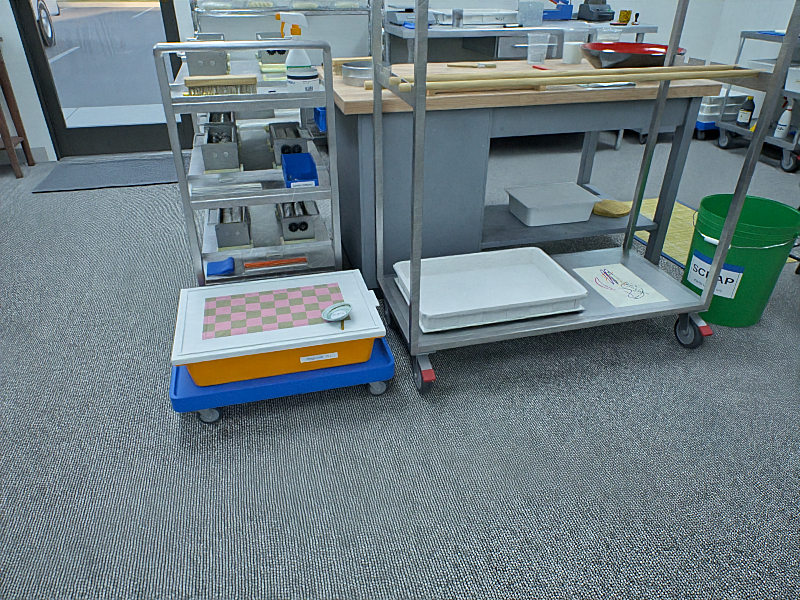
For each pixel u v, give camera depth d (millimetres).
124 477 1505
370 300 1798
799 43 3613
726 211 2256
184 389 1619
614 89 2095
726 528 1378
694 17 4674
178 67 3938
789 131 4103
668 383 1863
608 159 4087
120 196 3361
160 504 1429
